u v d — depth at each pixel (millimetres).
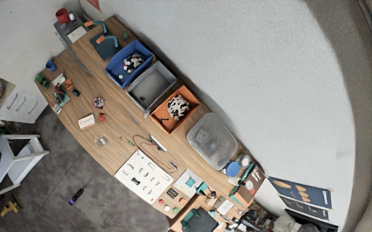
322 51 147
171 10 318
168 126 536
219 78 419
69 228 1276
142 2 350
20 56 477
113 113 932
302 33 157
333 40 117
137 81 476
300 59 194
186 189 1024
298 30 159
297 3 125
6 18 215
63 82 821
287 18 158
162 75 548
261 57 261
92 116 858
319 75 180
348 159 201
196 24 311
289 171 490
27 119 1110
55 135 1439
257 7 182
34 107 1106
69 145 1499
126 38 506
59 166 1407
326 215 434
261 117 407
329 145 246
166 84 552
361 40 71
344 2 60
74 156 1506
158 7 335
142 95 517
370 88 92
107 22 498
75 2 578
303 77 213
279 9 156
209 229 753
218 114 597
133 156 929
